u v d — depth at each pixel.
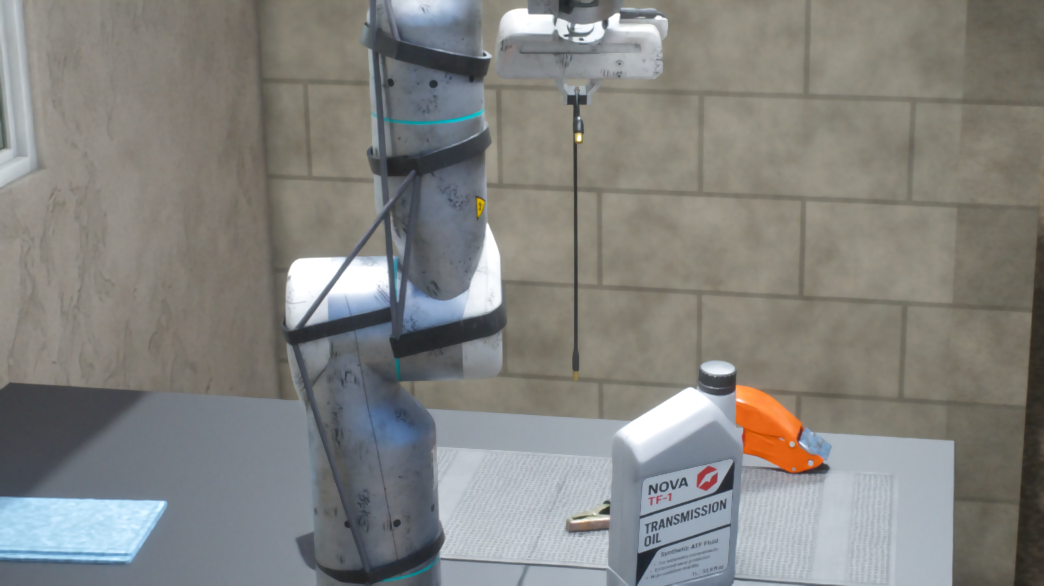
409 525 1.851
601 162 3.776
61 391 2.792
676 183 3.753
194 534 2.313
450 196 1.752
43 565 2.238
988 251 3.651
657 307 3.839
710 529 2.105
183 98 3.506
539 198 3.828
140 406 2.728
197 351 3.633
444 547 2.261
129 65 3.275
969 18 3.529
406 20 1.696
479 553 2.244
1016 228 3.625
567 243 3.842
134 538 2.286
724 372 2.056
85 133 3.127
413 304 1.783
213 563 2.236
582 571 2.199
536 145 3.796
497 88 3.779
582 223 3.823
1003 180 3.604
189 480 2.471
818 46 3.609
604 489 2.414
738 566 2.198
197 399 2.751
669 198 3.766
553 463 2.497
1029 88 3.542
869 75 3.603
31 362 2.986
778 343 3.803
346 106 3.864
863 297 3.735
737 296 3.794
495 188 3.843
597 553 2.238
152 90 3.372
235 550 2.269
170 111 3.452
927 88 3.586
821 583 2.152
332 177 3.917
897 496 2.375
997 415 3.743
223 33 3.674
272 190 3.956
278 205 3.963
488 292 1.788
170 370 3.514
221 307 3.738
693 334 3.839
